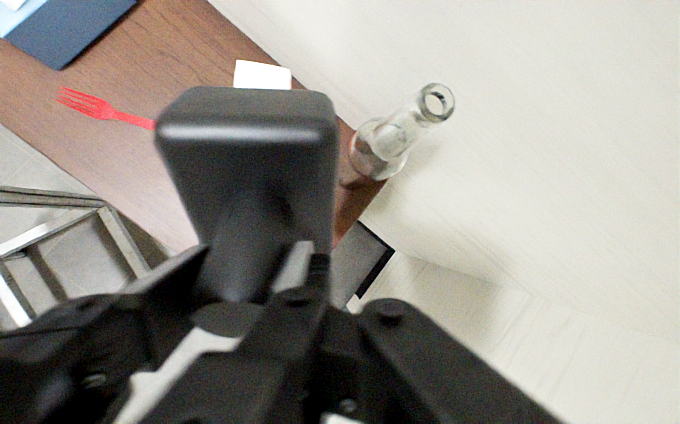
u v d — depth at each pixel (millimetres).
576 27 143
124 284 1110
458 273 760
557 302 472
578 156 206
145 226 368
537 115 201
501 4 157
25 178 1064
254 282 73
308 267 81
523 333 494
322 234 123
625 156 183
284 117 91
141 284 65
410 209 588
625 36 134
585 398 364
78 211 973
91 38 363
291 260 77
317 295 56
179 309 75
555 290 436
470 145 280
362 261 1302
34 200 716
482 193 341
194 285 83
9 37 294
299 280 65
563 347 426
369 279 1250
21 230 1053
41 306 1053
